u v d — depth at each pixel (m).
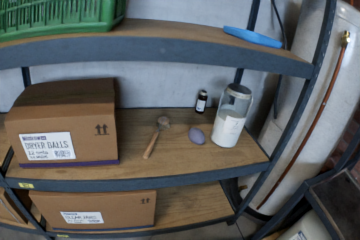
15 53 0.284
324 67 0.590
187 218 0.924
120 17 0.459
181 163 0.670
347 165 0.695
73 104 0.521
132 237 0.901
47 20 0.317
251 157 0.740
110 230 0.779
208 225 0.946
